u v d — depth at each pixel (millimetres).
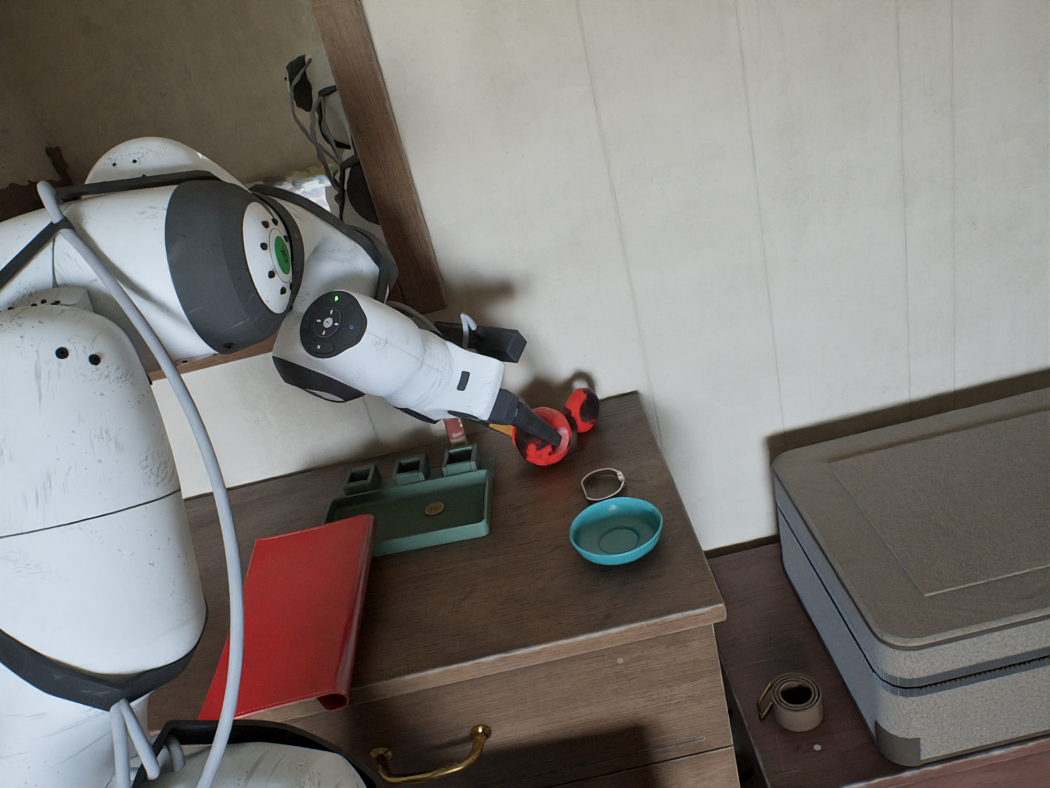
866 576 970
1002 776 992
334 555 963
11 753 393
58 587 386
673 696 887
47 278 454
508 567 944
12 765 395
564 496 1041
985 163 1129
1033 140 1120
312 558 971
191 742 453
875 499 1080
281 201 710
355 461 1241
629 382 1237
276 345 871
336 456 1255
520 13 1003
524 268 1147
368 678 840
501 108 1051
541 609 872
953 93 1084
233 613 407
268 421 1220
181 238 455
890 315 1221
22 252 450
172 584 423
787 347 1231
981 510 1017
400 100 1037
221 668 868
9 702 390
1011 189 1148
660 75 1047
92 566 392
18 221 478
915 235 1168
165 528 425
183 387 426
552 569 924
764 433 1294
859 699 1025
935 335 1241
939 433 1176
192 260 455
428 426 1244
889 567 974
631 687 876
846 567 990
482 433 1227
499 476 1115
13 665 384
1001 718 935
